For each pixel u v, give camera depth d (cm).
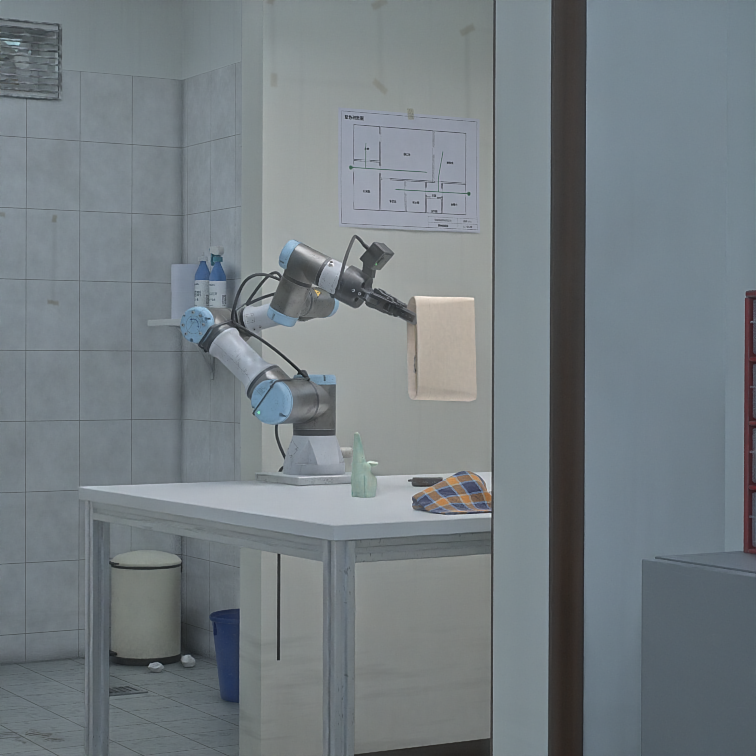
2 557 645.8
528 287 228.6
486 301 481.2
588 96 227.4
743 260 235.9
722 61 238.2
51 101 653.4
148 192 672.4
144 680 613.4
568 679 225.8
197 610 667.5
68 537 658.0
